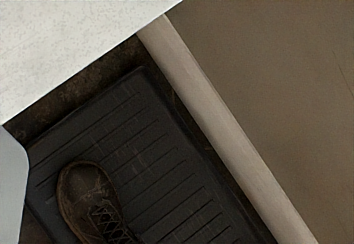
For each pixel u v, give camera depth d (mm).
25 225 1421
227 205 1535
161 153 1500
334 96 1064
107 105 1474
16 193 130
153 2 558
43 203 1429
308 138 1208
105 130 1470
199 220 1516
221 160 1540
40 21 533
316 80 1078
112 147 1472
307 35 1025
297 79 1121
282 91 1183
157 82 1480
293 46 1073
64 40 538
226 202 1534
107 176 1441
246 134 1404
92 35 544
